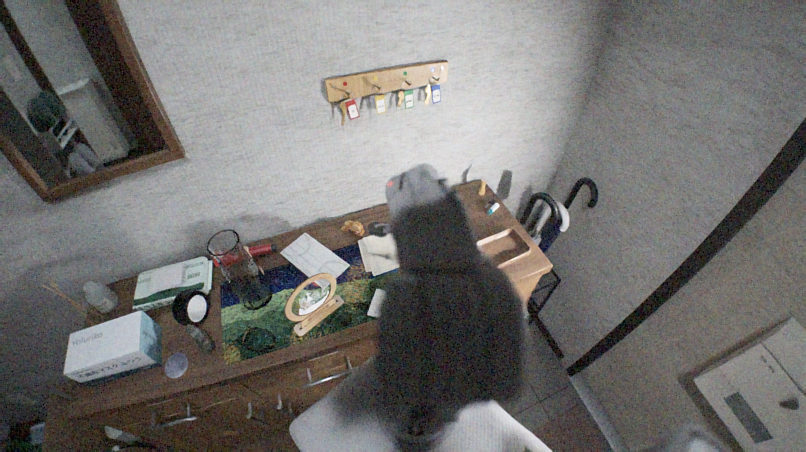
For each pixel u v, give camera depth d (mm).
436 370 141
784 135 467
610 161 927
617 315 1043
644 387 1028
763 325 608
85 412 543
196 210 743
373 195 927
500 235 859
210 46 516
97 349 559
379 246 845
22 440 1081
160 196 678
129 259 758
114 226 677
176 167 648
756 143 524
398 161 871
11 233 565
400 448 441
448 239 196
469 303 151
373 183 895
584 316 1216
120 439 1106
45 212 576
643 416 1048
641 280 916
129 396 577
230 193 748
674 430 164
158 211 701
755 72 485
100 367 551
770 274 579
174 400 639
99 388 581
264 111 643
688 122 660
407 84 705
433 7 610
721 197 627
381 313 165
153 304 701
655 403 985
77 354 548
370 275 792
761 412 560
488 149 960
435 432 386
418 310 149
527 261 812
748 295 639
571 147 1070
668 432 168
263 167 735
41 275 671
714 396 685
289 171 770
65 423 917
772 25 426
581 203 1097
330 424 465
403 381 141
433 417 266
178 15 460
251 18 511
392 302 153
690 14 568
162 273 733
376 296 748
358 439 451
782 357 514
